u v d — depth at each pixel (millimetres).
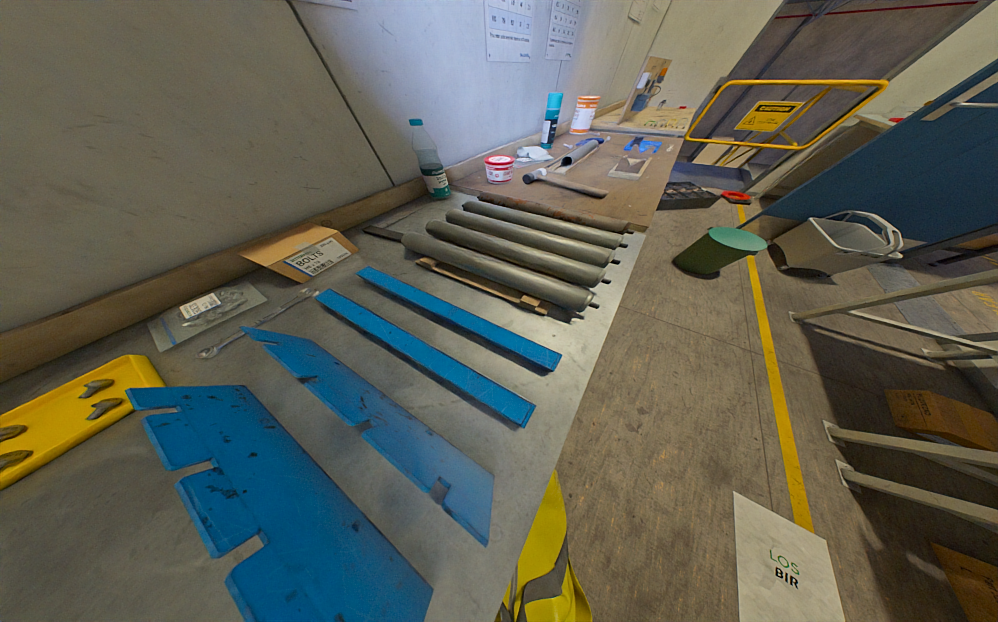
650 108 1948
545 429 218
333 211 459
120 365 267
